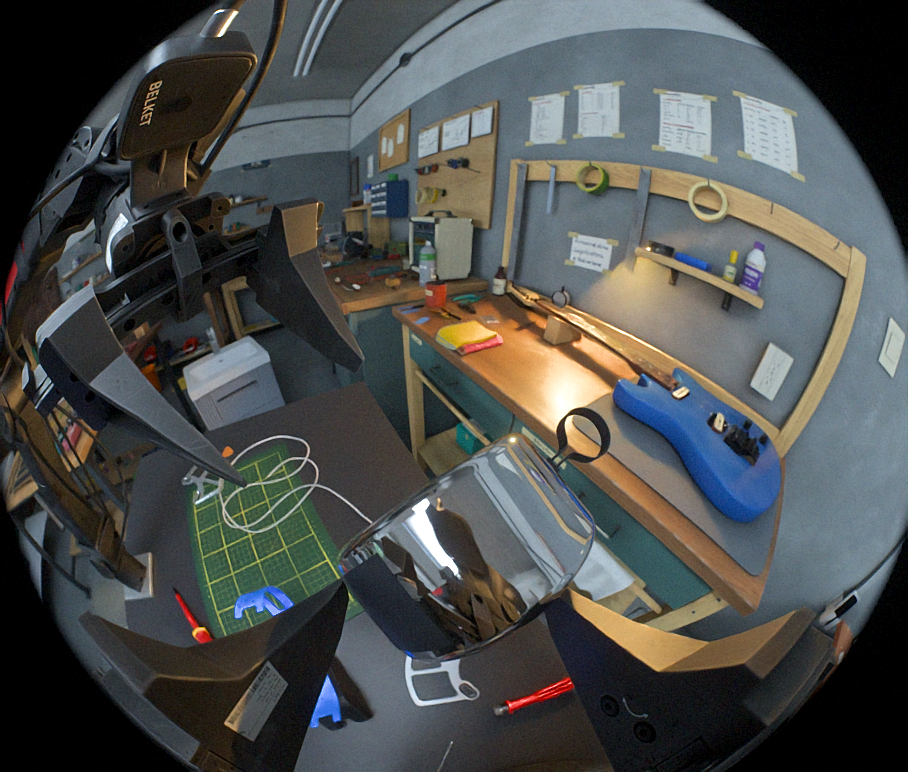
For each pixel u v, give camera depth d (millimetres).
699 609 280
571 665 54
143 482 338
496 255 1120
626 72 332
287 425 534
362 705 170
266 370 1377
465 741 142
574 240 793
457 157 1036
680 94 270
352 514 391
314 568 309
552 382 601
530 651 241
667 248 508
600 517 463
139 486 327
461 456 1301
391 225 1876
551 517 68
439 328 802
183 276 66
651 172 474
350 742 123
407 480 452
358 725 147
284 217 88
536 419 503
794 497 361
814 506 294
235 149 1491
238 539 316
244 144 1515
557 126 625
